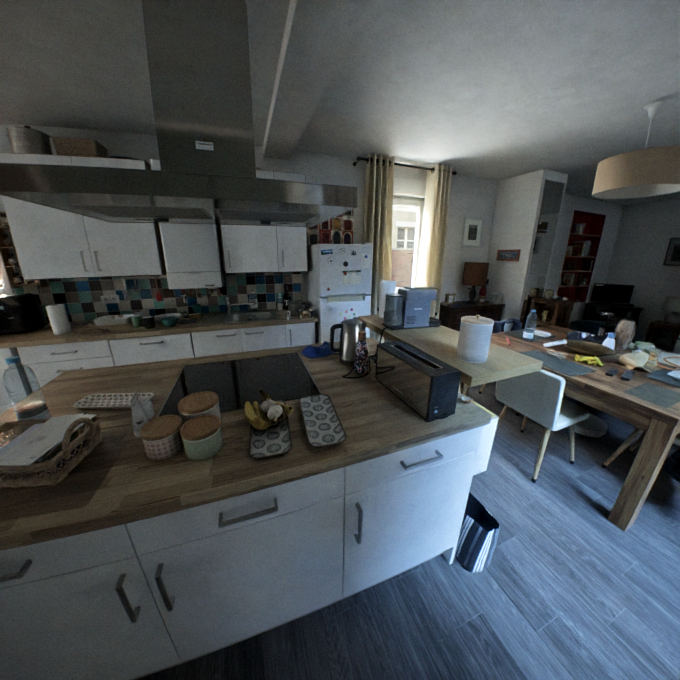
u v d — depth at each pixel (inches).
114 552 24.09
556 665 33.27
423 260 126.92
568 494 61.26
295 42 43.84
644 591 40.74
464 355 38.95
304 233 97.76
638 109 64.56
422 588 43.87
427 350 43.96
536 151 96.98
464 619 39.39
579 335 84.28
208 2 26.19
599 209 174.29
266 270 96.62
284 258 97.69
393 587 44.14
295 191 28.39
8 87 55.56
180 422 30.10
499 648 35.69
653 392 52.42
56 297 87.27
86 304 90.91
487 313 137.86
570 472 67.85
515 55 49.72
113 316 91.49
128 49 47.95
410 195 124.89
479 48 48.51
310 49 45.50
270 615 34.18
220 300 106.38
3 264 77.55
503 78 56.93
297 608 35.69
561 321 126.20
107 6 38.44
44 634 23.75
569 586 42.79
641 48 44.52
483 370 36.07
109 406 37.57
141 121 75.89
